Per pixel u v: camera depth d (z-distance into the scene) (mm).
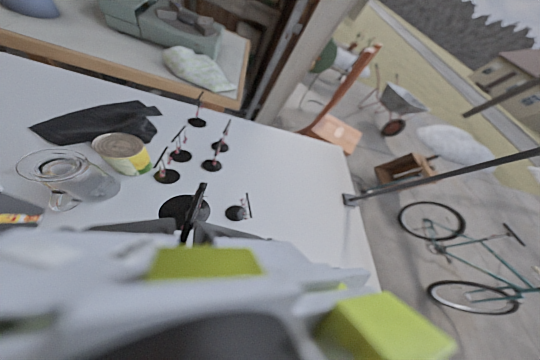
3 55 415
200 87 575
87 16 543
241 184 484
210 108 692
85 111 419
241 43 852
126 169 351
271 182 527
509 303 1228
